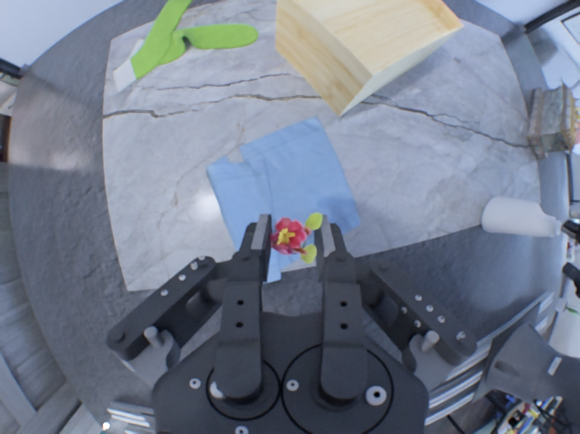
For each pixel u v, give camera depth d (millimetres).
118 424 398
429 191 391
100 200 351
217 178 347
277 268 374
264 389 52
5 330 295
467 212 402
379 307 99
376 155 378
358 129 372
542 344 303
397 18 235
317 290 392
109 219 356
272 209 369
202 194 365
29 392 274
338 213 380
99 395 385
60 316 360
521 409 769
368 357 60
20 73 261
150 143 350
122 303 370
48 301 355
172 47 331
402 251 397
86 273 360
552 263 457
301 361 61
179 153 356
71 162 337
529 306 449
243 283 81
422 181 388
